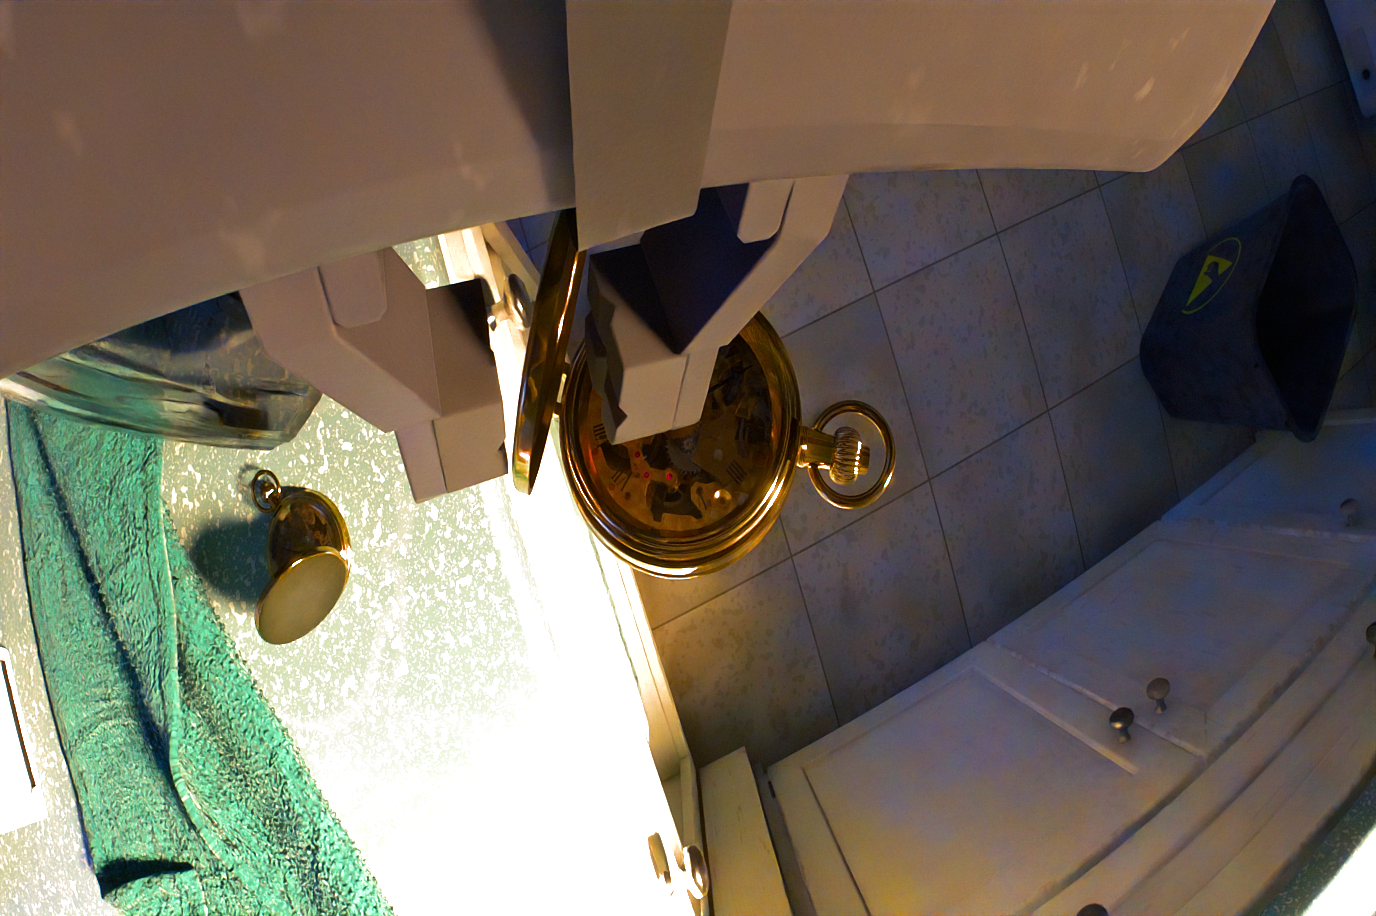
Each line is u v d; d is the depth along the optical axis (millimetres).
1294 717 482
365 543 292
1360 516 653
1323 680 487
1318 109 1204
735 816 896
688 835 821
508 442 373
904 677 1206
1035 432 1203
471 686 294
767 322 125
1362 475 715
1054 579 1208
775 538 1198
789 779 1000
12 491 288
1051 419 1203
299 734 293
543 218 1183
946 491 1201
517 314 407
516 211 50
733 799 945
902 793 814
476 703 294
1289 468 902
